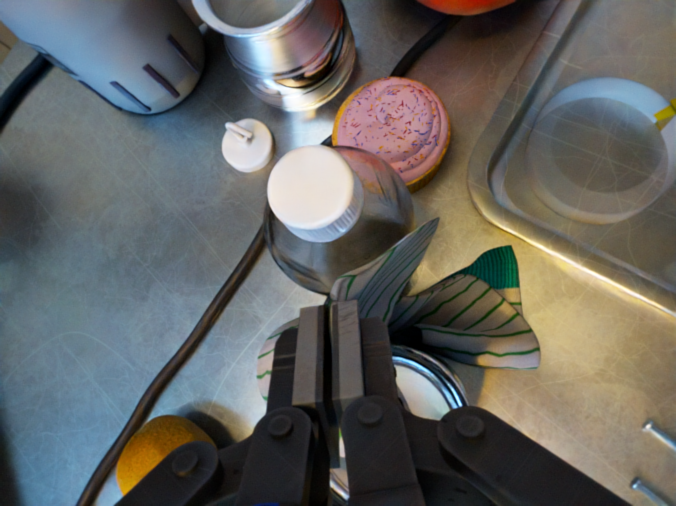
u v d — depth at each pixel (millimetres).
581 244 278
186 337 317
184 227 331
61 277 342
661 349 266
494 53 312
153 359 319
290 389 124
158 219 336
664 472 256
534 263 285
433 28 316
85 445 317
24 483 321
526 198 289
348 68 309
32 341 338
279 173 178
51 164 360
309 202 174
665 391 262
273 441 106
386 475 95
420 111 256
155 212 337
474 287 274
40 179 360
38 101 372
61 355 332
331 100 327
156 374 317
